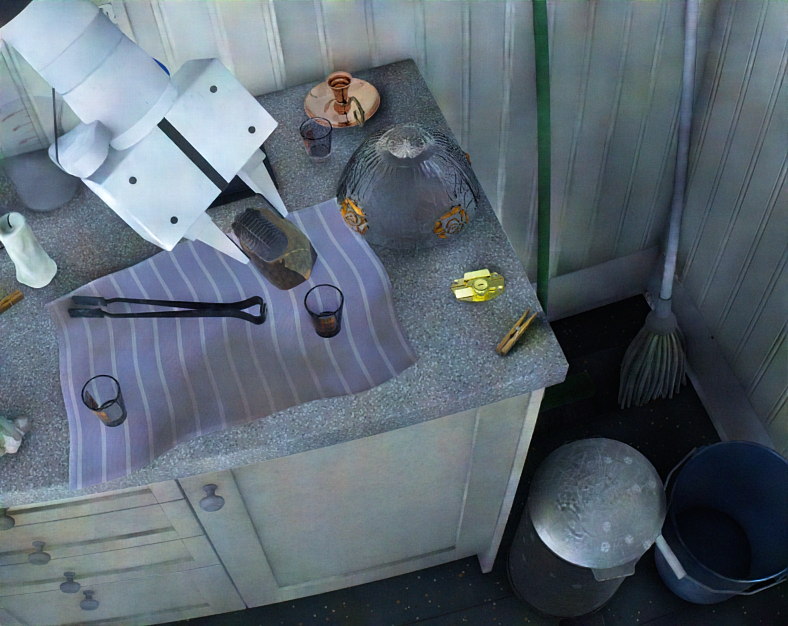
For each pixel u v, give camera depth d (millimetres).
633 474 1233
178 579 1298
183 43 1298
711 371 1587
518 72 1402
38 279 1169
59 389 1040
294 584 1405
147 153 646
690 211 1610
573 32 1354
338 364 973
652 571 1403
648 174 1624
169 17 1264
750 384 1442
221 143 667
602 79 1432
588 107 1475
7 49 1272
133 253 1185
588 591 1253
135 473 932
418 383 927
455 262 1039
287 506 1152
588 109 1478
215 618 1587
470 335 955
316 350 995
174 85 670
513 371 904
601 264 1810
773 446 1363
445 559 1406
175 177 655
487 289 979
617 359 1780
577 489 1241
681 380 1637
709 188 1512
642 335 1596
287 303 1058
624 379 1644
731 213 1440
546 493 1264
